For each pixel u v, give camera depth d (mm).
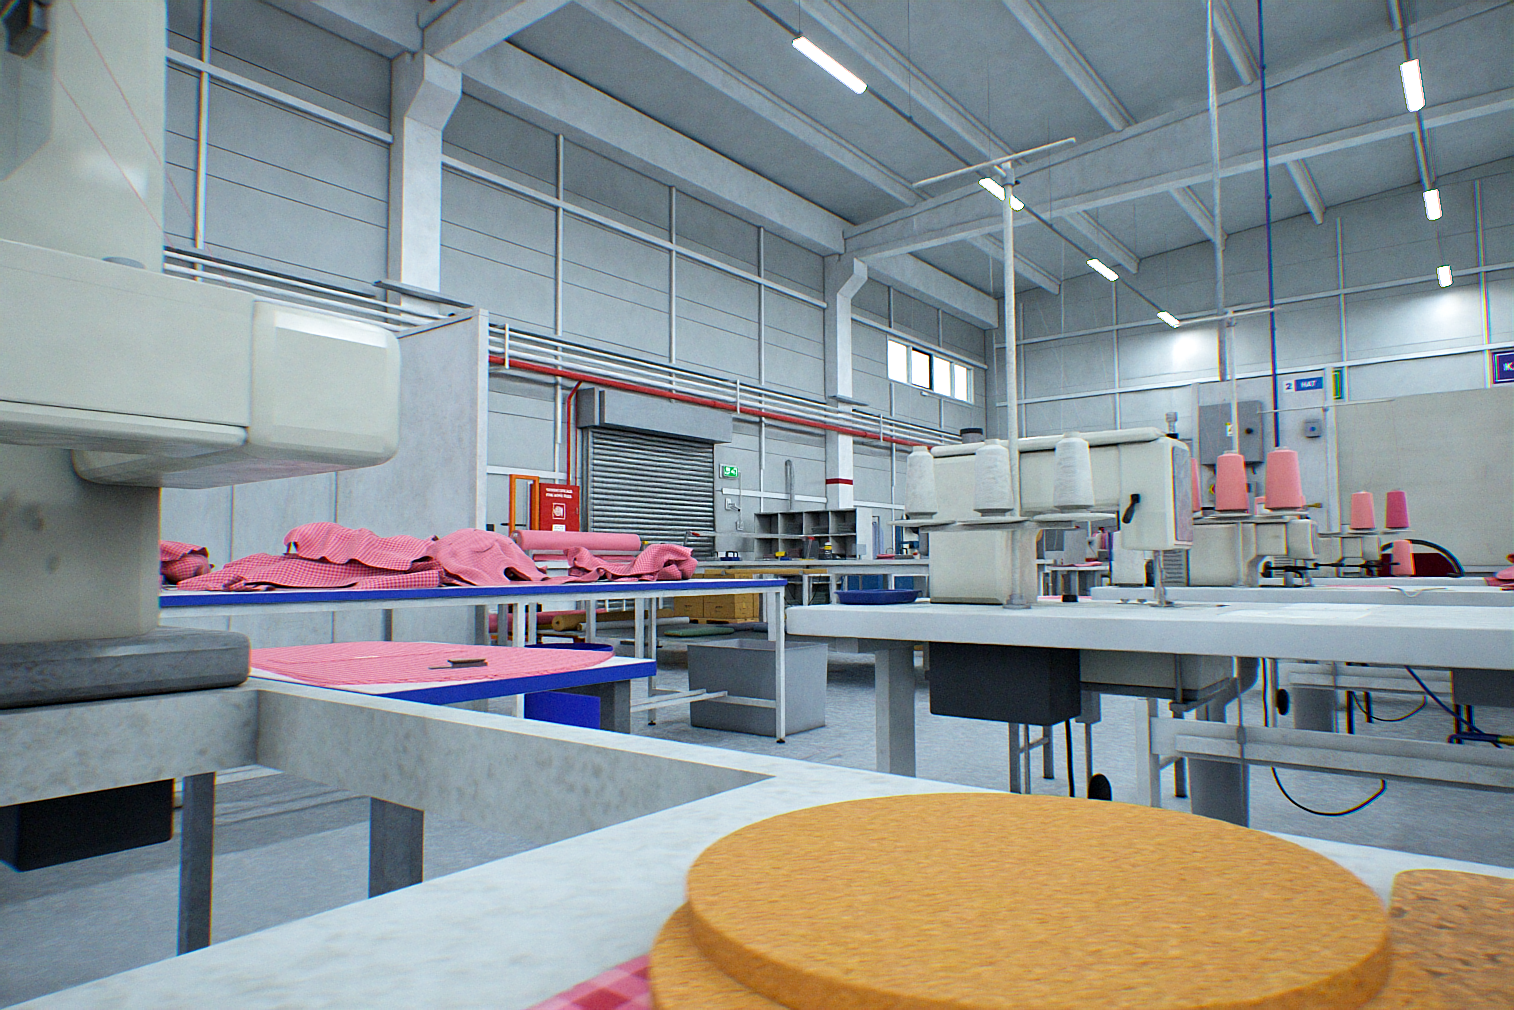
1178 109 14207
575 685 1143
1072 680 1296
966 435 1571
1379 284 18497
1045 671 1236
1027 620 1197
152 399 328
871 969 108
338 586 2990
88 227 486
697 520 14745
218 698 487
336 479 4977
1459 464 5105
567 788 347
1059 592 9863
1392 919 159
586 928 167
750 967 116
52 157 476
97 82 496
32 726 425
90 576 472
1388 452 5307
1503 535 4976
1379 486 5326
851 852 155
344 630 4864
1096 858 148
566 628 8178
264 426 357
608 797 333
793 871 146
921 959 111
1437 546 4660
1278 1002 99
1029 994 101
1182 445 1406
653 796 320
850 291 17995
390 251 10785
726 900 134
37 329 303
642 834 226
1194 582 2573
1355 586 2504
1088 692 1374
